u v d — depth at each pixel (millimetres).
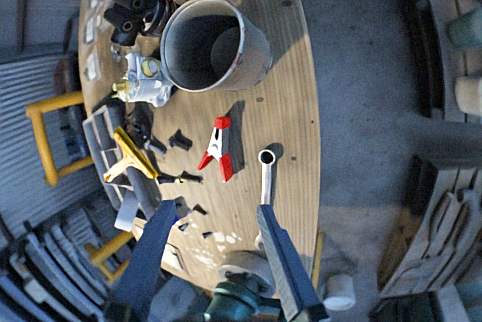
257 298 290
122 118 382
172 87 289
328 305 1190
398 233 877
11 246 661
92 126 481
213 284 521
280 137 244
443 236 537
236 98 249
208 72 228
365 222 1043
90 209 1421
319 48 803
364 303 1308
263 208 145
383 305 1204
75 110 1285
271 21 185
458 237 449
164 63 164
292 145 240
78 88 1577
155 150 351
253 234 339
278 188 275
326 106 914
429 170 609
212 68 237
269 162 258
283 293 79
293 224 289
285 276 83
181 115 303
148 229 103
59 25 878
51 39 990
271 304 283
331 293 1144
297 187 261
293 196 269
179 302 2407
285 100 221
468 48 206
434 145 660
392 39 587
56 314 779
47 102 595
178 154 342
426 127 662
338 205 1095
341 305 1137
